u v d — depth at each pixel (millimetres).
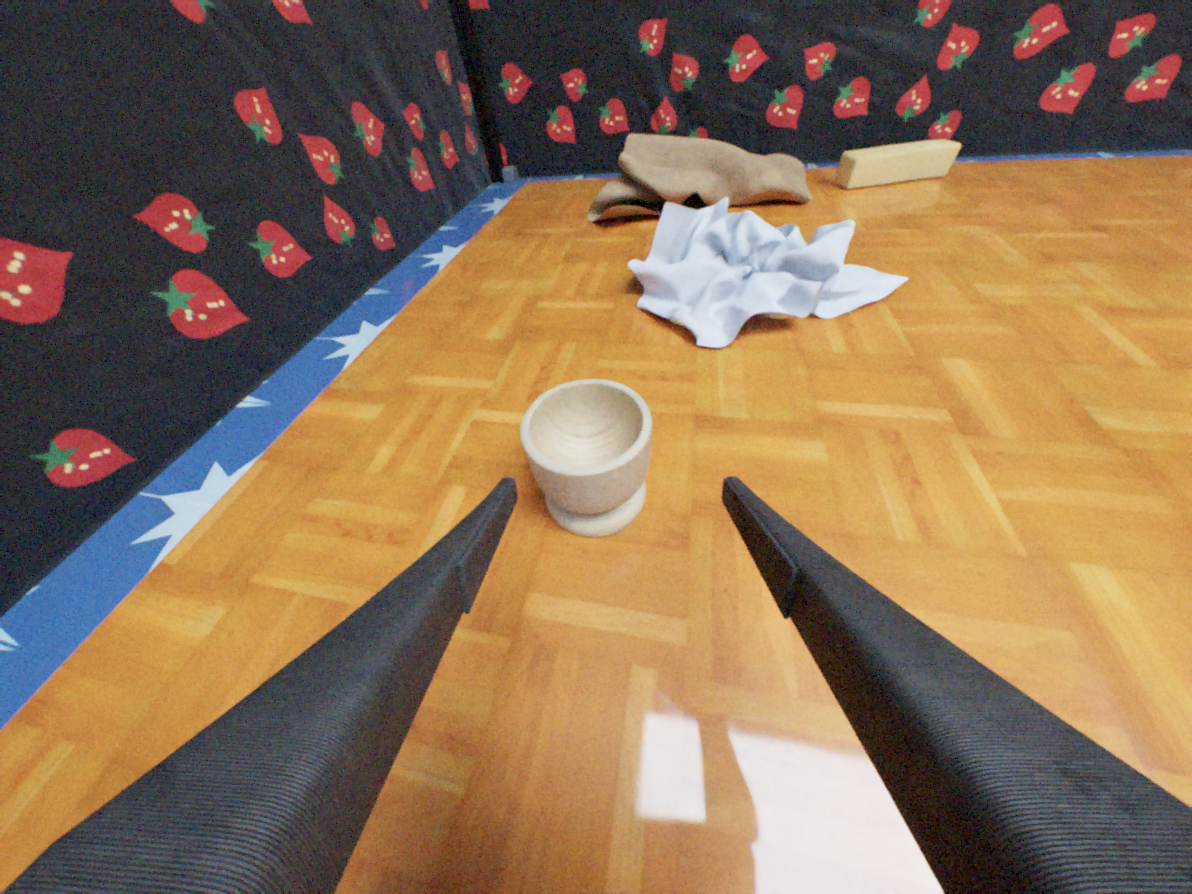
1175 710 116
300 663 54
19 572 183
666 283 289
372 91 359
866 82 443
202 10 230
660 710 130
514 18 462
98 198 197
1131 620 133
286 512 201
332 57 316
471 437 225
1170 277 265
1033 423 193
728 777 117
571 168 573
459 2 448
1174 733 113
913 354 236
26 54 170
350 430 239
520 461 209
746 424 211
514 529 182
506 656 145
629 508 173
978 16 390
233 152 254
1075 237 313
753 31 431
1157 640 128
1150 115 415
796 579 74
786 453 196
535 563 169
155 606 173
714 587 155
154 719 142
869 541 161
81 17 184
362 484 209
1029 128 443
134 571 189
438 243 445
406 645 59
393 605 65
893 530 163
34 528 186
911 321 258
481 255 403
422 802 120
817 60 438
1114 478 169
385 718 52
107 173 199
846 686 58
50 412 188
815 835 107
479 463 211
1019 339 236
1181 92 397
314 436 239
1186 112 407
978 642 133
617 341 275
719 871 104
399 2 379
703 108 491
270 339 291
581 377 252
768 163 394
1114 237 308
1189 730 113
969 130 455
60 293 188
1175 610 133
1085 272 278
